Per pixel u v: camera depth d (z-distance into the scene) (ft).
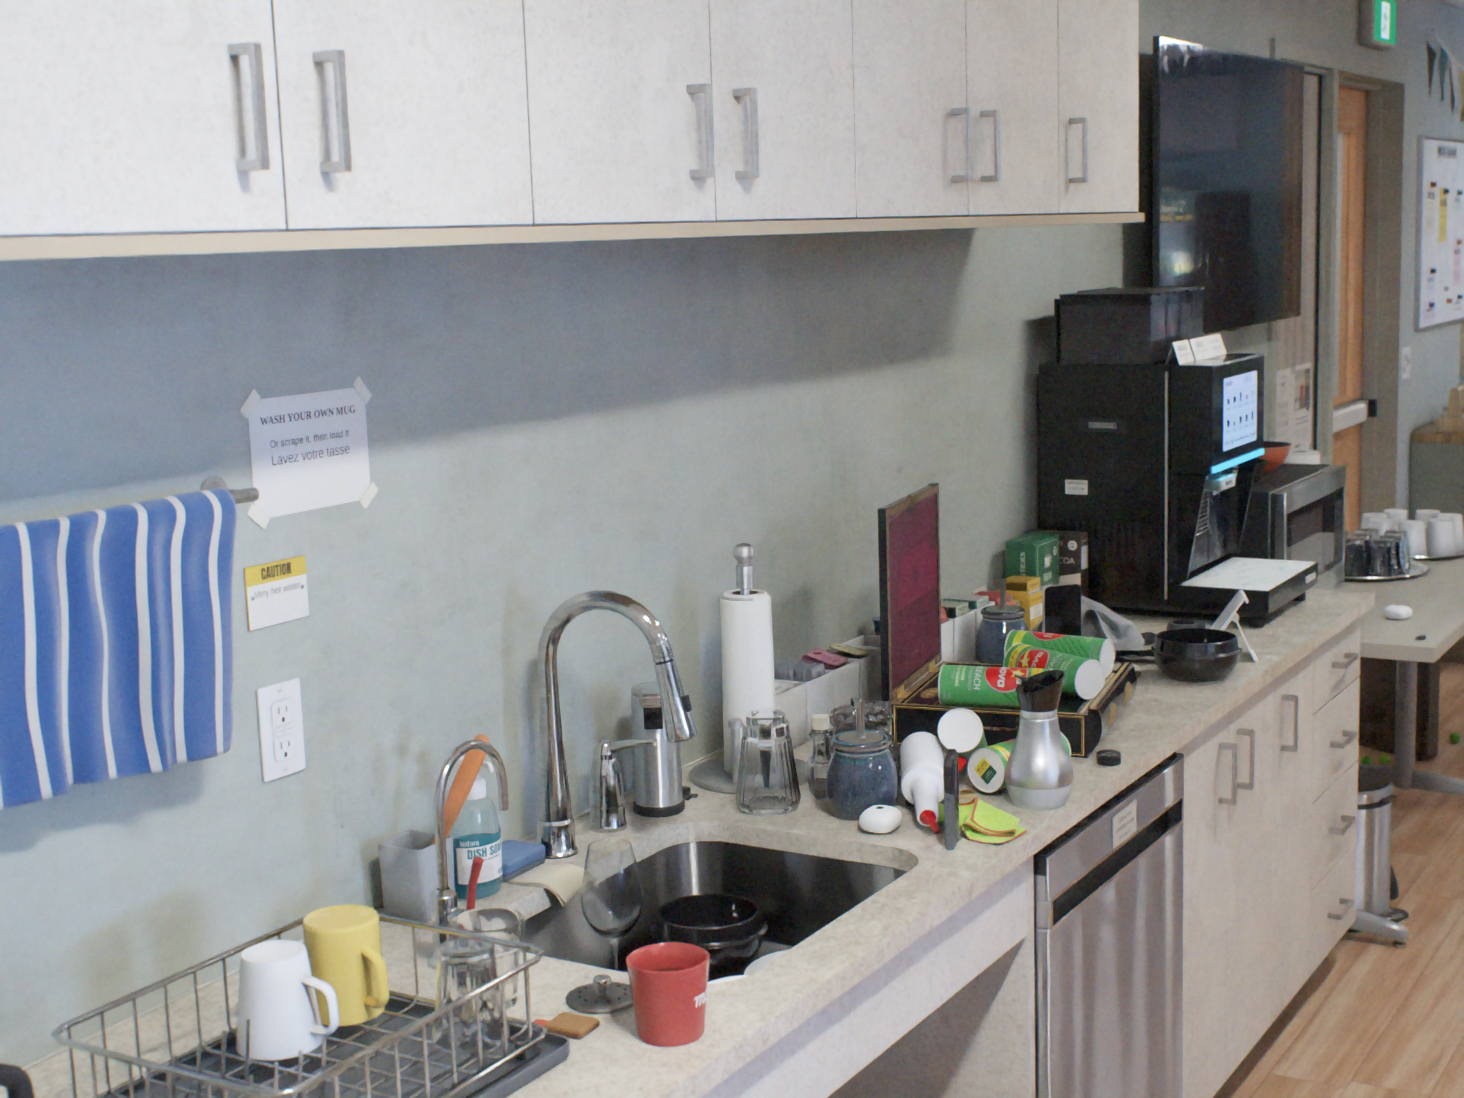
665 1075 6.494
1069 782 9.298
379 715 8.189
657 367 9.838
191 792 7.311
